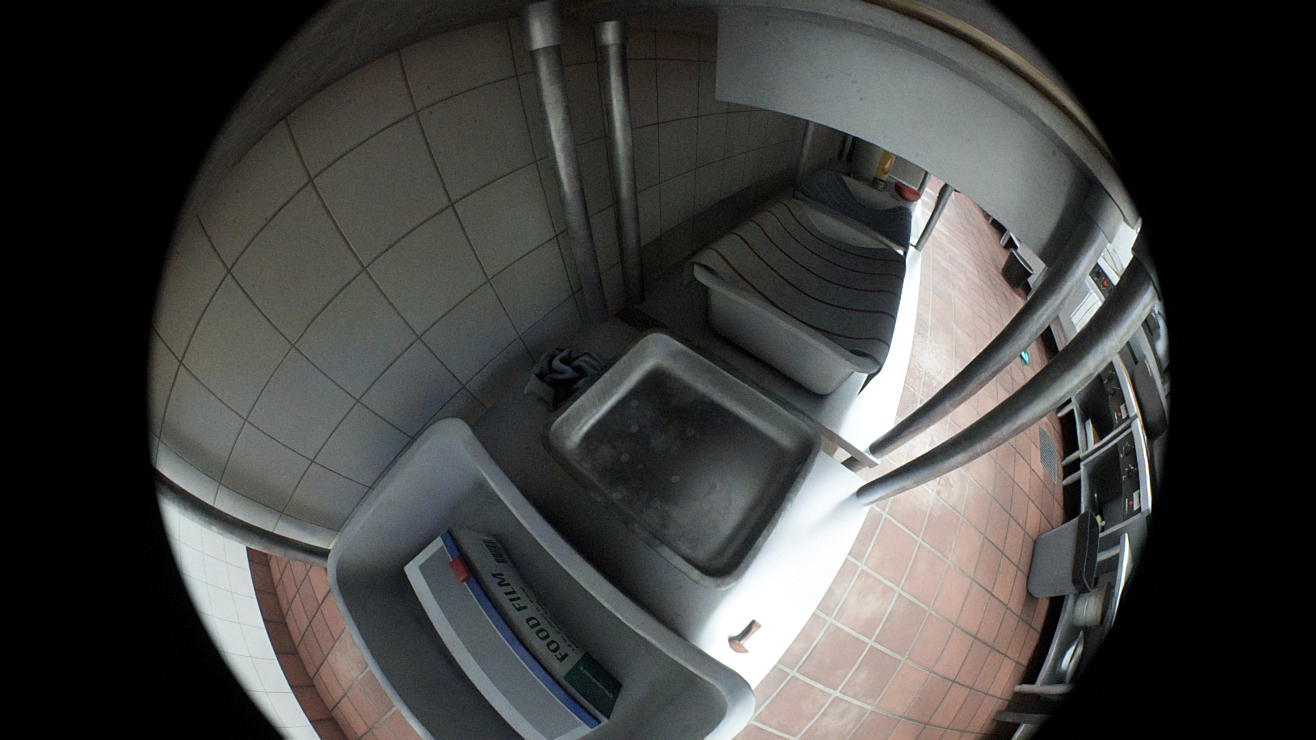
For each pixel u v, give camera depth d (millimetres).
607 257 644
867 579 549
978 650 316
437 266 350
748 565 300
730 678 198
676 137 547
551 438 390
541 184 405
